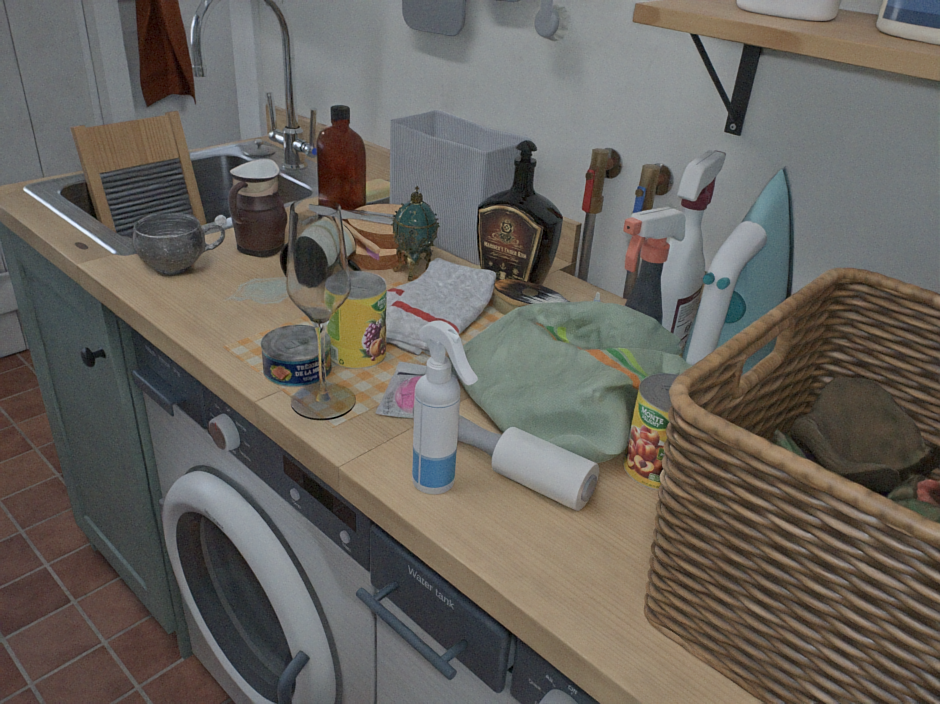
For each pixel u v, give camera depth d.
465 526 0.782
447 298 1.122
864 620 0.529
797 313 0.729
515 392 0.896
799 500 0.522
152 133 1.571
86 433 1.571
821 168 1.006
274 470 1.062
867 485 0.726
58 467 2.183
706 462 0.567
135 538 1.583
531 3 1.225
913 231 0.956
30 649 1.688
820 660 0.572
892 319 0.778
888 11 0.757
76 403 1.547
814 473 0.506
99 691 1.615
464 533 0.773
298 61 1.685
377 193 1.475
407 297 1.107
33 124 2.387
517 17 1.253
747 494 0.552
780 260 0.922
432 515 0.792
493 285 1.158
